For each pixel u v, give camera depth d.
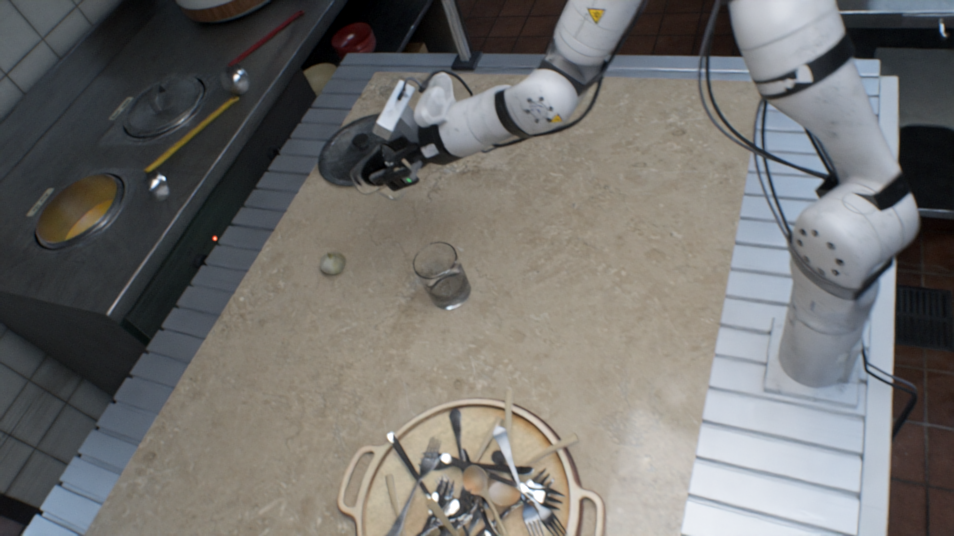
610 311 1.060
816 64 0.603
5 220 1.604
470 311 1.130
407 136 0.949
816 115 0.638
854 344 0.807
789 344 0.859
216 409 1.143
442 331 1.120
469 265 1.191
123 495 1.086
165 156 1.473
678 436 0.914
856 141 0.650
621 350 1.014
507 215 1.240
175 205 1.458
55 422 1.975
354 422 1.058
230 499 1.032
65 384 1.992
